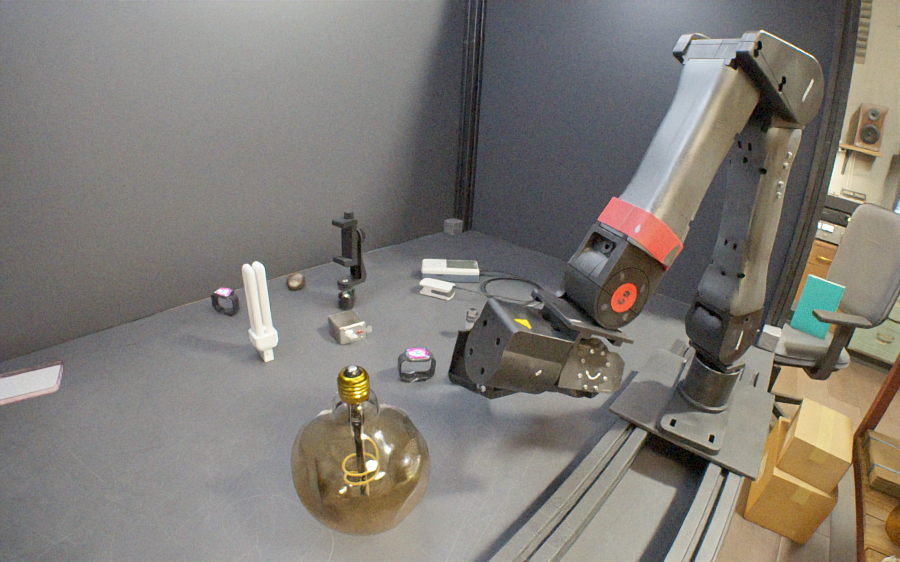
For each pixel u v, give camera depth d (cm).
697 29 67.7
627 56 79.4
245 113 70.7
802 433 102.3
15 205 46.7
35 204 49.0
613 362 36.0
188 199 68.1
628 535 35.4
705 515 33.4
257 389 53.6
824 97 54.7
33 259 50.7
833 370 127.4
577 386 34.2
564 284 37.0
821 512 94.8
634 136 83.7
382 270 93.4
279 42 70.2
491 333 33.3
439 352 65.1
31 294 51.5
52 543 27.3
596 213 95.1
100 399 46.8
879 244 120.2
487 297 83.6
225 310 71.8
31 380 47.1
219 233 74.5
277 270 86.4
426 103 101.3
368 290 83.8
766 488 106.9
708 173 30.1
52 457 36.4
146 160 60.5
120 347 58.3
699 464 43.5
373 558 33.1
